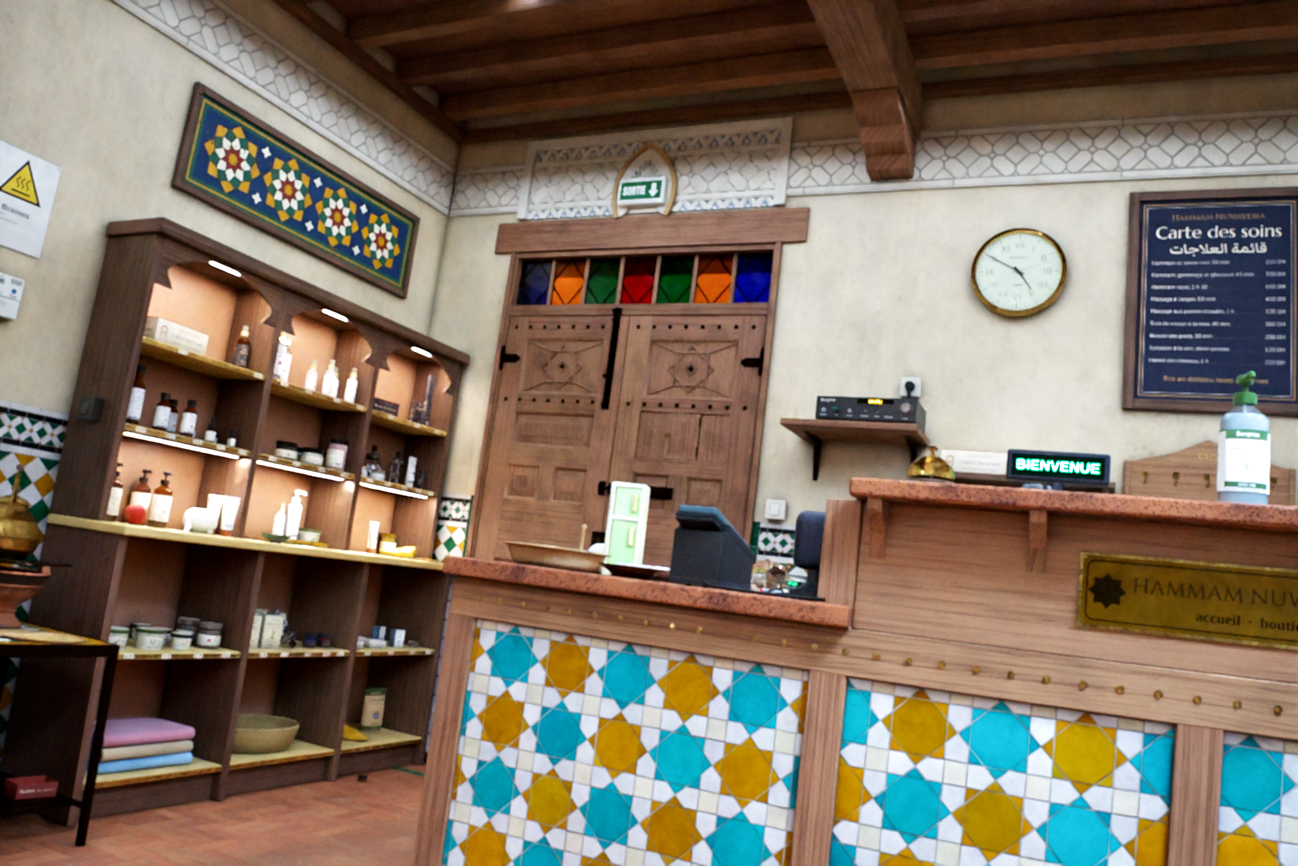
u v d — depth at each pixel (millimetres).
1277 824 1237
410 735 4164
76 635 2697
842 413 3436
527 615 1765
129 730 2961
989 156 3660
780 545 3717
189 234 3074
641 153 4308
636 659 1669
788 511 3730
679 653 1638
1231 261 3228
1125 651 1355
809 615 1522
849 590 1531
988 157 3664
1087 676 1363
